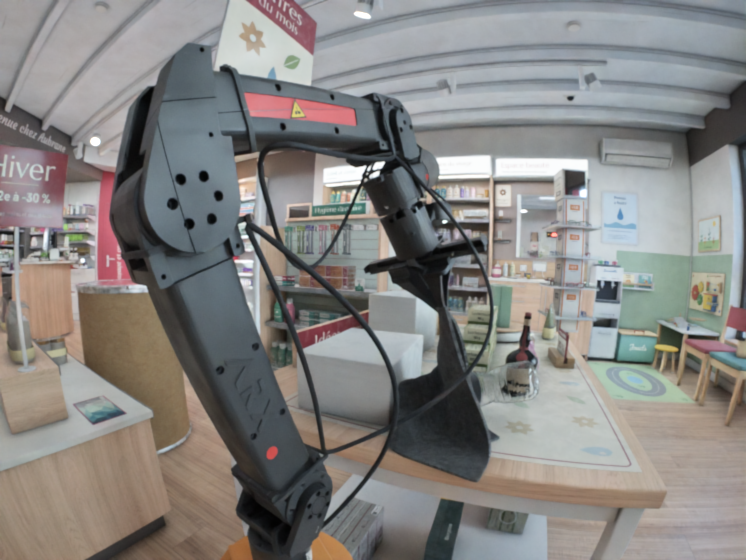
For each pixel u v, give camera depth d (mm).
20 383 610
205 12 1715
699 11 1071
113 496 749
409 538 752
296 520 237
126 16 1524
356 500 755
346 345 562
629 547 811
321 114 240
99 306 1225
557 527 1010
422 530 782
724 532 691
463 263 3883
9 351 683
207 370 182
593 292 3099
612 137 3208
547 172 3431
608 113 2788
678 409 1855
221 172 161
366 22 2009
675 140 2855
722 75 1464
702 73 1668
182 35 1928
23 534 453
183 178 146
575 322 1897
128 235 156
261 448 217
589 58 1918
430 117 3618
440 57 2399
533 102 3038
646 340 2990
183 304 166
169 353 1499
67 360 1198
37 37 1263
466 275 4107
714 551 631
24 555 434
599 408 496
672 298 3076
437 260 389
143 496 852
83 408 824
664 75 1920
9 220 583
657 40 1540
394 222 369
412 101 3124
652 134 2979
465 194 3887
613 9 1341
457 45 2235
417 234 373
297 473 252
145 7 1469
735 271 2084
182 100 134
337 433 442
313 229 2528
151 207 132
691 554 667
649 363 3001
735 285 2092
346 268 2291
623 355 3112
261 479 226
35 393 651
